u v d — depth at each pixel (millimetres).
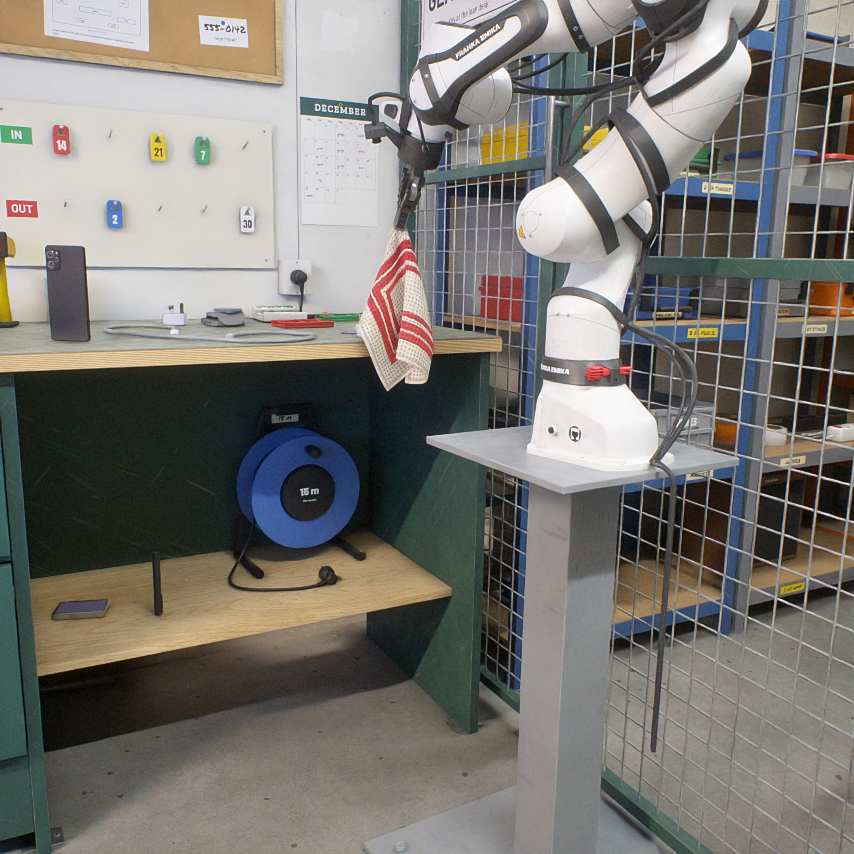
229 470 2118
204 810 1645
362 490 2306
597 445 1197
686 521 2695
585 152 1991
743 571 2441
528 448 1265
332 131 2113
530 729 1400
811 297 2631
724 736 1936
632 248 1239
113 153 1878
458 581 1910
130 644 1630
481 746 1877
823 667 2275
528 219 1164
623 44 2220
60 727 1920
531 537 1351
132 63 1860
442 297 2094
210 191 1992
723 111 1074
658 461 1168
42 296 1876
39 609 1780
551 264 1667
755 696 2116
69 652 1593
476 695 1912
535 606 1358
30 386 1868
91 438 1948
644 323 2165
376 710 2017
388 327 1590
